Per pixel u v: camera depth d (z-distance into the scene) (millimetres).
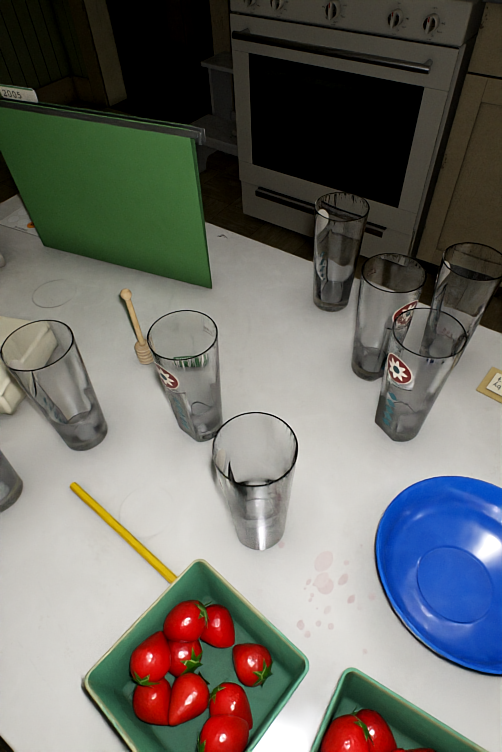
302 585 418
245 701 344
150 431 526
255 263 714
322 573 424
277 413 537
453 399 542
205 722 355
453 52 1260
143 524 458
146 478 489
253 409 541
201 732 319
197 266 654
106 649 390
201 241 617
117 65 2952
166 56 3619
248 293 671
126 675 364
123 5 4638
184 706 333
